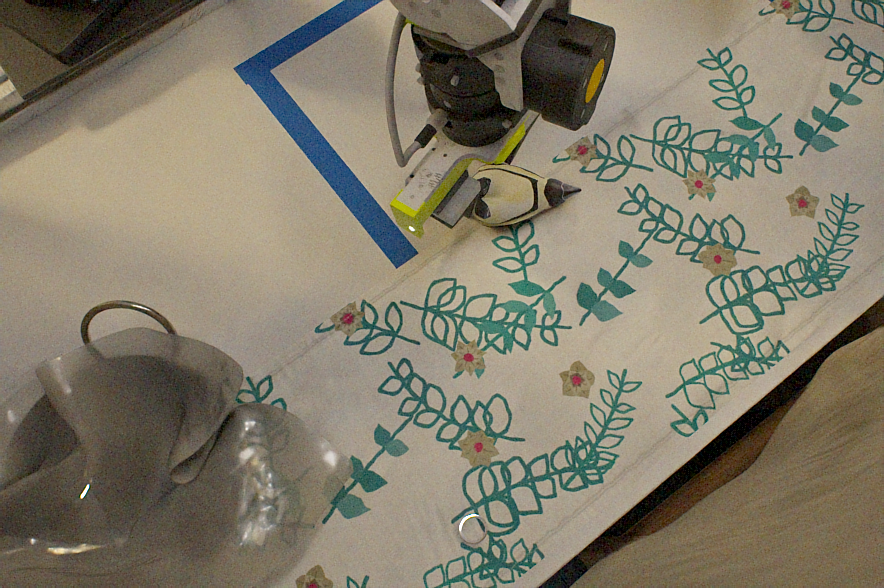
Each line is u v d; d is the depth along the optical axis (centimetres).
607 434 57.8
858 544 24.0
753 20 70.0
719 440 134.8
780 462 50.3
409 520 56.0
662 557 41.2
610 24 70.3
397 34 42.9
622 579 42.9
